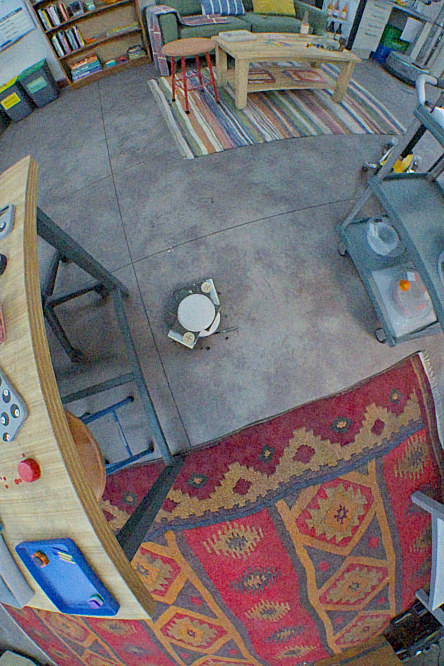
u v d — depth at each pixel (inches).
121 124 49.71
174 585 34.61
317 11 31.92
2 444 10.82
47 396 11.61
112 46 47.87
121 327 36.15
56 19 23.71
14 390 11.12
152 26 35.65
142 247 43.85
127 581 9.90
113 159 47.61
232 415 39.53
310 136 47.51
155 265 43.27
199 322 38.20
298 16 38.49
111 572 9.73
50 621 31.26
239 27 38.37
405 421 38.14
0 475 10.54
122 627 32.18
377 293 35.74
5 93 39.62
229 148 46.74
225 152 46.83
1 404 10.73
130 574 10.57
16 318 11.82
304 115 48.59
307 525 36.17
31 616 31.04
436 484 35.84
